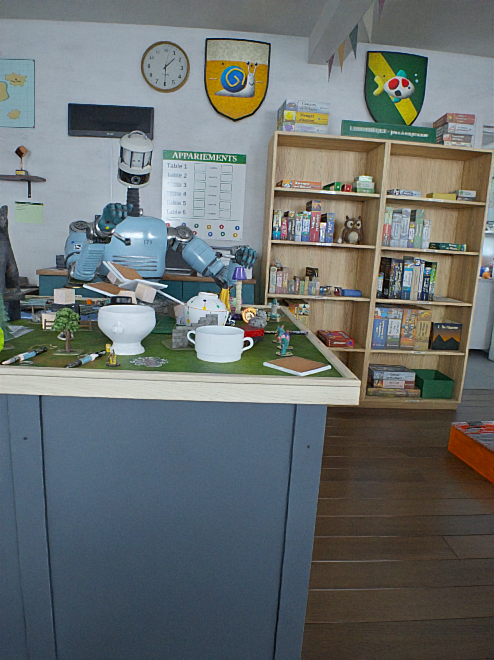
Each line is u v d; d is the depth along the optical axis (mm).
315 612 1429
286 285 3138
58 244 3343
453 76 3263
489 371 4518
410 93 3222
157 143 3246
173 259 3260
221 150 3280
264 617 978
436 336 3311
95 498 900
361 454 2574
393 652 1285
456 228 3449
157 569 939
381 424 3027
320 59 3103
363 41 3164
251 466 905
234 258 1656
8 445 869
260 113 3245
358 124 2912
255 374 874
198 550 936
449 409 3372
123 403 865
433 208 3418
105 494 900
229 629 979
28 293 2969
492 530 1896
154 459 891
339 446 2664
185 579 948
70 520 907
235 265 1767
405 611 1443
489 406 3475
